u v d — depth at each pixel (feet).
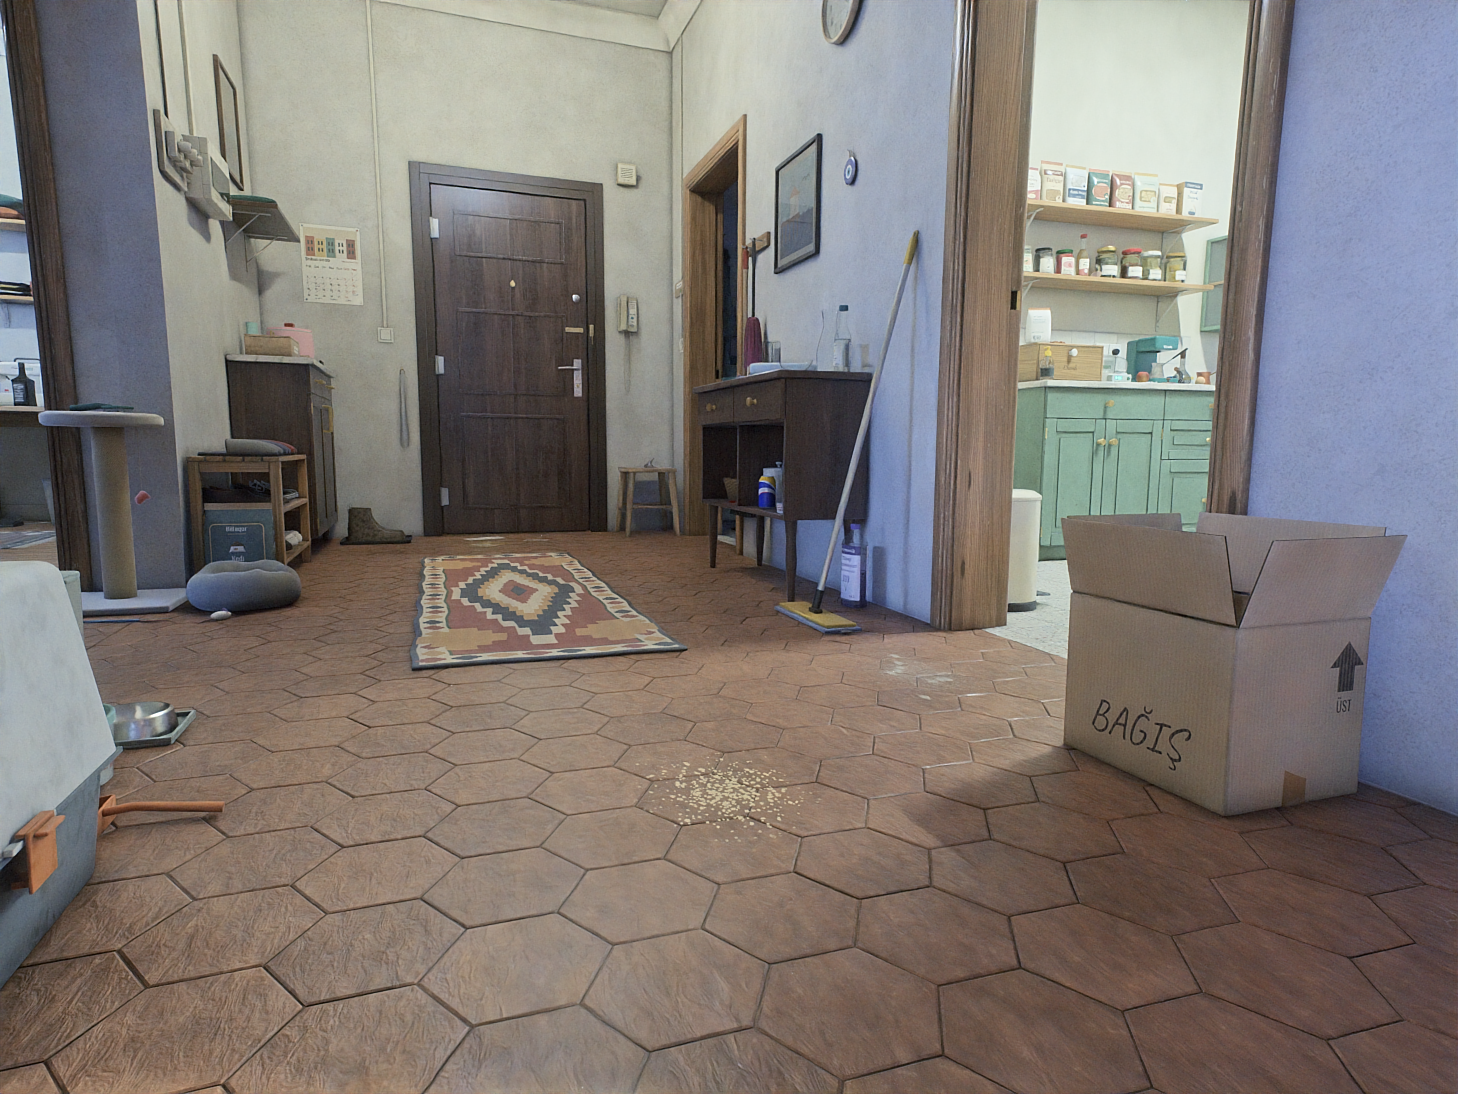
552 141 17.111
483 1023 2.781
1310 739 4.521
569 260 17.473
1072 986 2.989
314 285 16.024
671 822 4.217
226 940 3.241
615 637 8.152
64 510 10.058
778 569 12.861
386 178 16.228
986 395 8.474
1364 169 4.789
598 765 4.959
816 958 3.123
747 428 11.296
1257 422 5.407
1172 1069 2.613
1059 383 13.519
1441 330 4.452
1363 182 4.794
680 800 4.478
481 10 16.381
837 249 10.811
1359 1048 2.728
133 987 2.976
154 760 5.051
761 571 12.650
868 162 9.996
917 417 9.136
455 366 16.986
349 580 11.566
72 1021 2.813
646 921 3.354
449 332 16.882
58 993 2.955
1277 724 4.425
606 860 3.837
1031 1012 2.852
